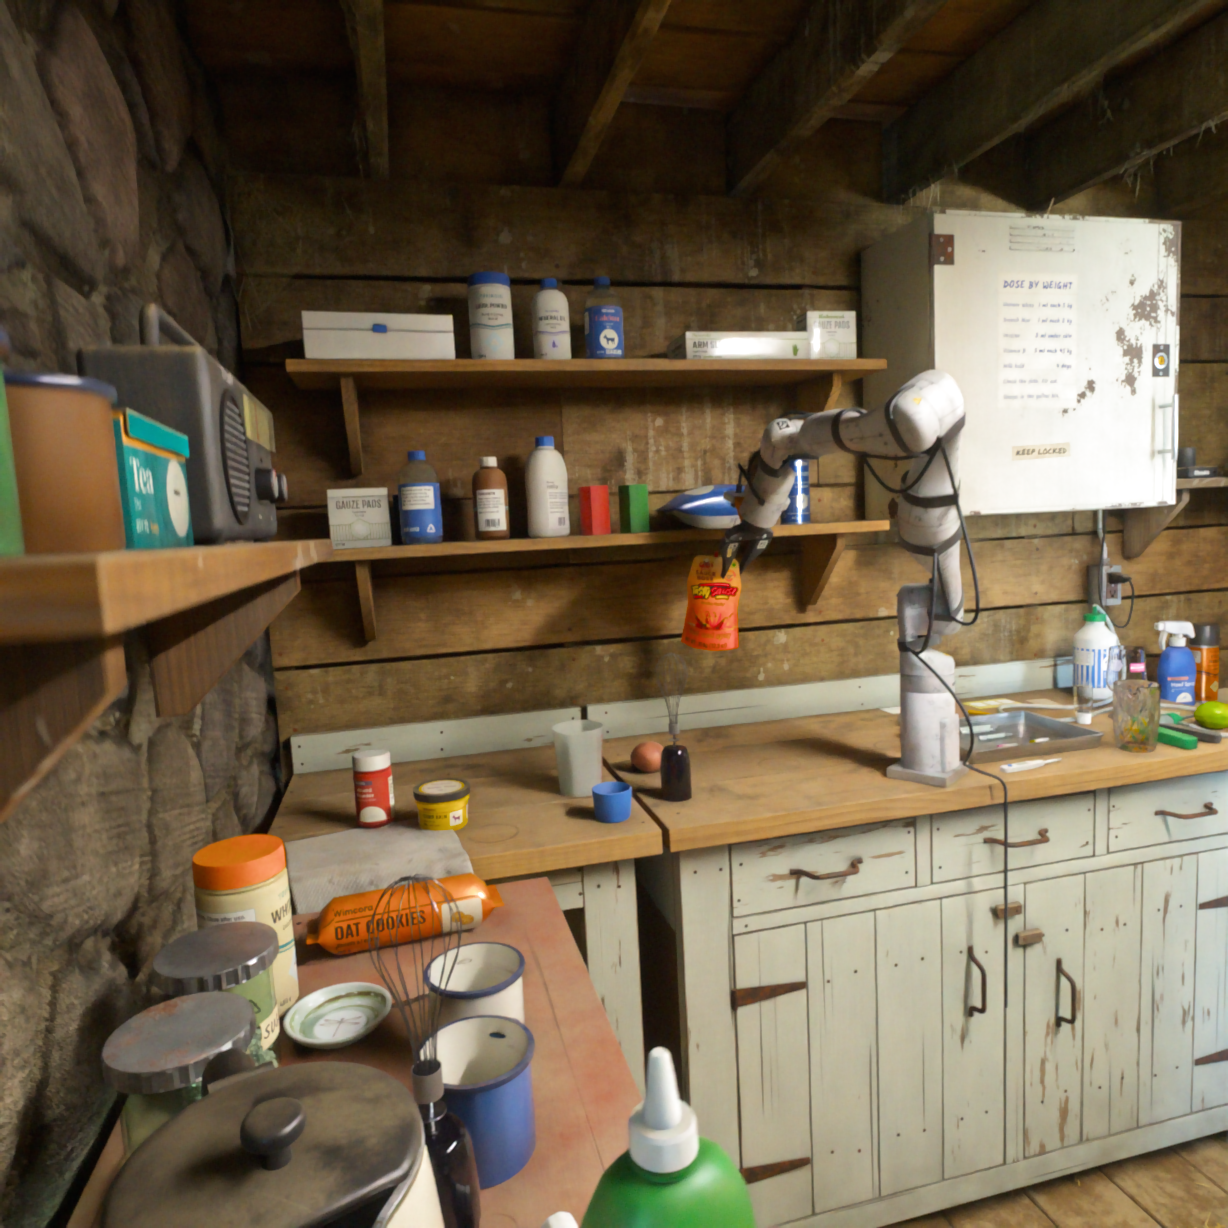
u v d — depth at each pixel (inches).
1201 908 65.80
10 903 23.79
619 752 69.94
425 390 68.90
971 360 68.54
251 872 30.92
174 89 49.34
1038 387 70.32
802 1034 58.05
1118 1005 64.79
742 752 68.12
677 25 62.65
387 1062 29.12
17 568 8.81
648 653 75.82
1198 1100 67.74
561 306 65.44
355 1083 14.61
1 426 11.72
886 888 58.59
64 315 31.04
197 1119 13.89
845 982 58.52
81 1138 26.08
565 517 68.81
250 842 32.82
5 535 11.62
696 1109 56.50
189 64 59.99
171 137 48.33
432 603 70.70
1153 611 89.40
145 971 36.22
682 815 54.28
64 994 26.84
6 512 11.68
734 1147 57.49
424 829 53.39
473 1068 26.18
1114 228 70.74
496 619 72.16
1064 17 57.61
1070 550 86.01
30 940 25.42
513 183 70.59
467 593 71.35
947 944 60.33
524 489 71.62
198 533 25.05
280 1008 31.89
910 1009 60.04
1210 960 66.68
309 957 36.69
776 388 76.42
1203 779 64.76
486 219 68.90
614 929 53.84
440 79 67.99
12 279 28.30
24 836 24.32
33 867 24.51
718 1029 56.35
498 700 72.81
